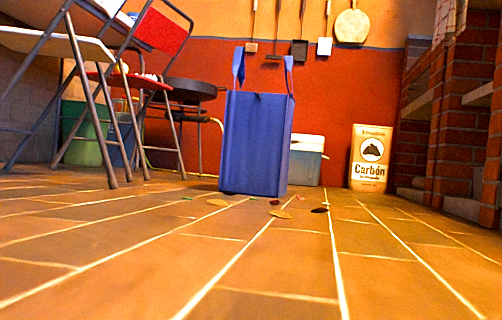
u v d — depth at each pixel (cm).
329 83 339.1
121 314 38.0
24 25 239.3
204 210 115.8
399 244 90.9
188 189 180.8
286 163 201.9
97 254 58.0
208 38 350.1
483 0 188.5
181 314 39.6
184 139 352.4
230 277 53.1
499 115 140.2
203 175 303.9
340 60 338.1
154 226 83.9
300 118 341.7
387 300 50.0
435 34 185.8
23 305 37.9
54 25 139.7
